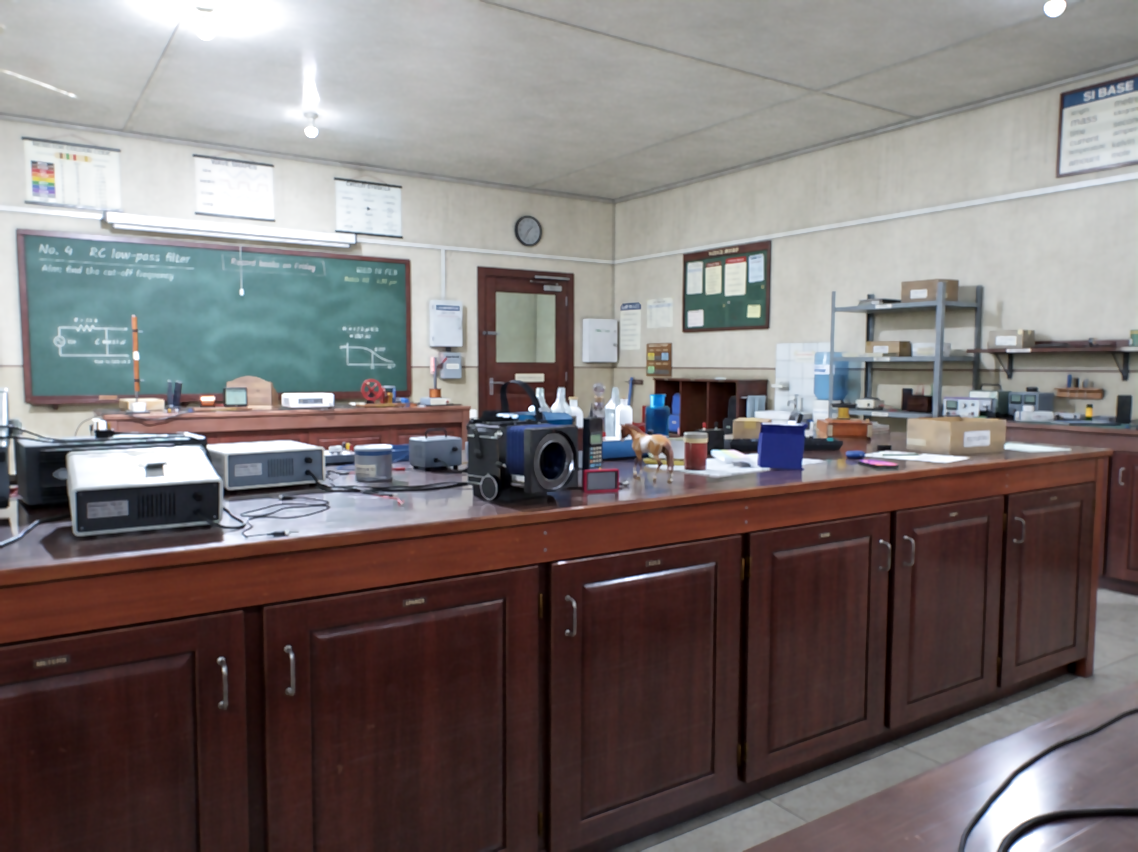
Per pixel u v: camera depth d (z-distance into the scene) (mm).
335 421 5738
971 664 2848
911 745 2711
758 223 7527
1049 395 5370
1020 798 629
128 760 1432
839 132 6547
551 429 1932
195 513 1633
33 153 6317
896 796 630
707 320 8099
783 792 2408
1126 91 5058
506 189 8522
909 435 3189
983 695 3026
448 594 1745
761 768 2308
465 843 1807
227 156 7057
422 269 8080
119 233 6660
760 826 2231
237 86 5523
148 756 1449
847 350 6789
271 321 7317
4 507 1786
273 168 7266
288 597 1566
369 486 2111
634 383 9078
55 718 1368
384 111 6044
